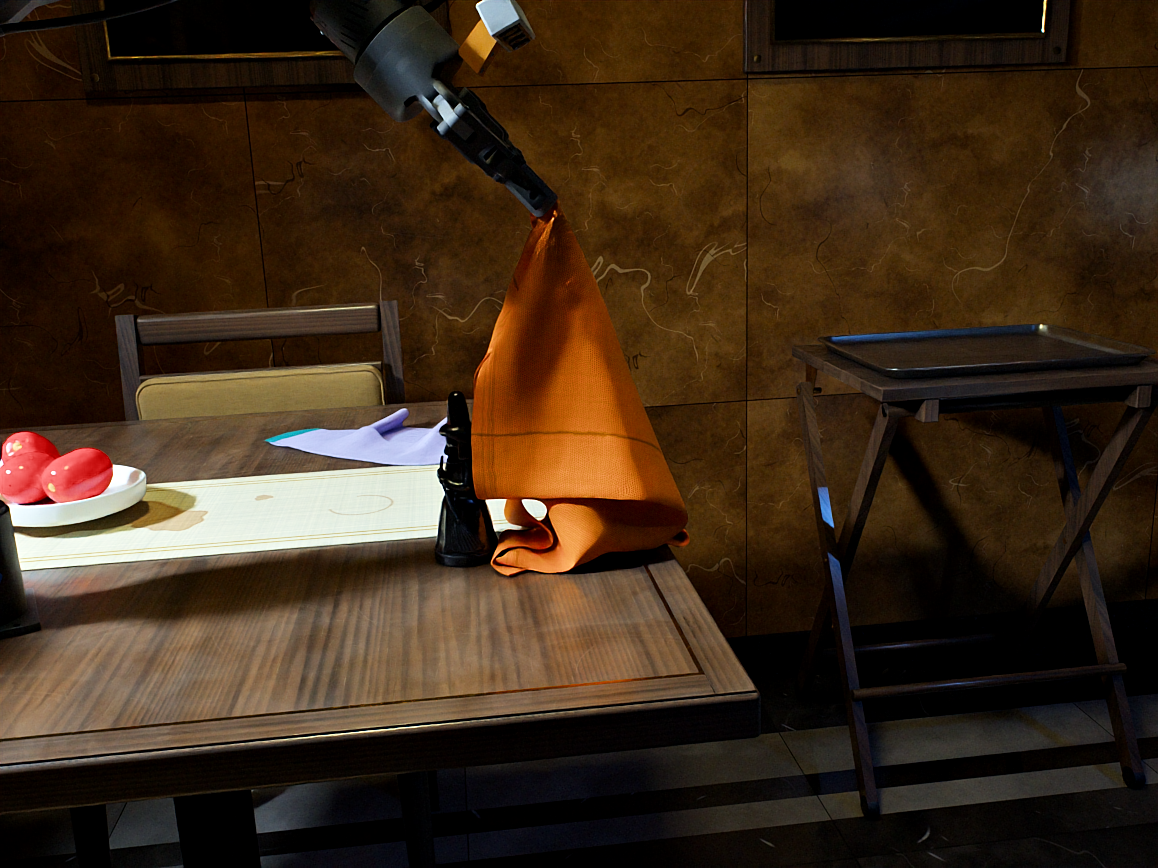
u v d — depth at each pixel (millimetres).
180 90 1787
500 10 733
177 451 1241
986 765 1850
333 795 1838
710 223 1956
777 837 1675
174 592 809
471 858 1654
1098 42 1966
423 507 990
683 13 1860
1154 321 2117
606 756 1927
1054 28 1927
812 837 1672
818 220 1981
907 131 1961
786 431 2075
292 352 1917
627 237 1943
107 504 951
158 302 1866
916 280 2033
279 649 702
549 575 813
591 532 810
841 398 2073
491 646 694
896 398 1524
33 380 1872
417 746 601
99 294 1851
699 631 704
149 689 653
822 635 1950
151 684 660
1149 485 2206
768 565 2140
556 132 1882
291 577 830
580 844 1677
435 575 822
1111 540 2226
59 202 1806
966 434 2125
